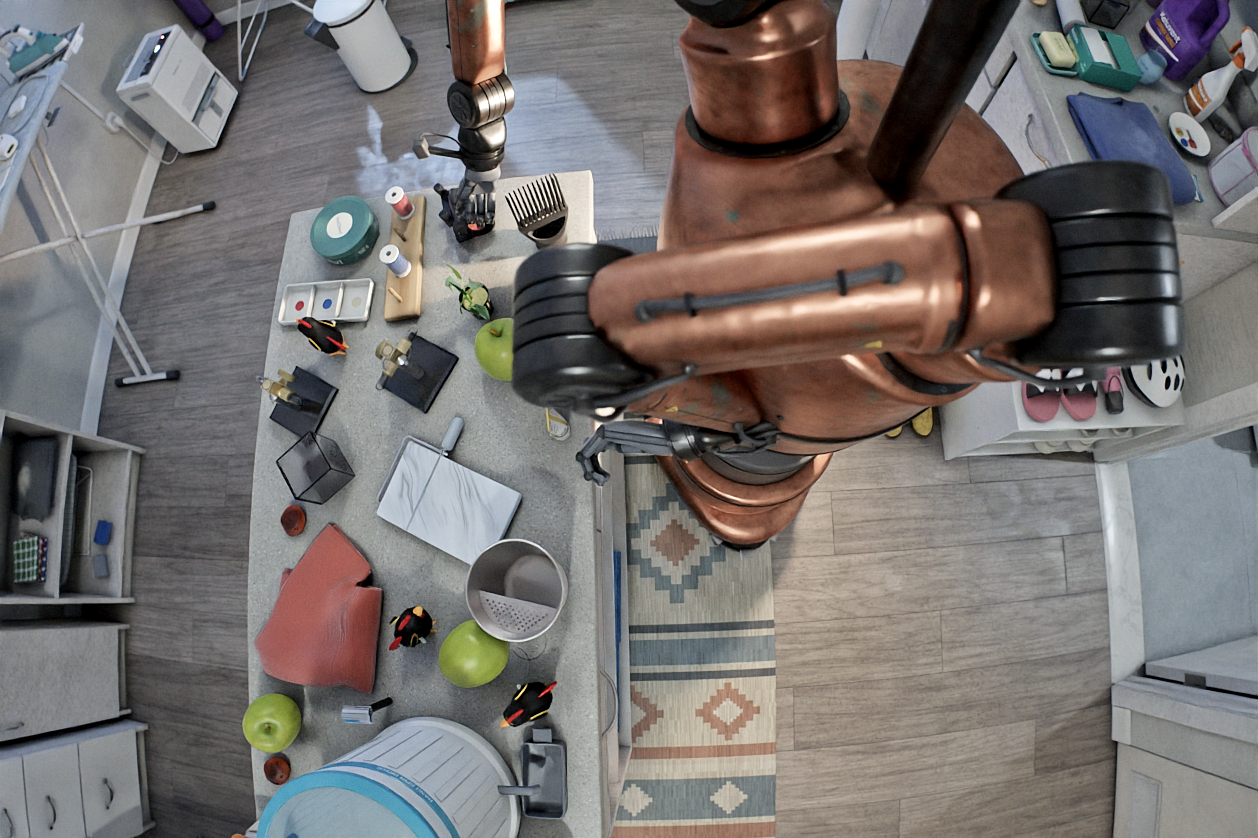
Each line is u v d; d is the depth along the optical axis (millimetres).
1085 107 918
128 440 1979
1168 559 1596
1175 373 1160
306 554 880
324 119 2202
